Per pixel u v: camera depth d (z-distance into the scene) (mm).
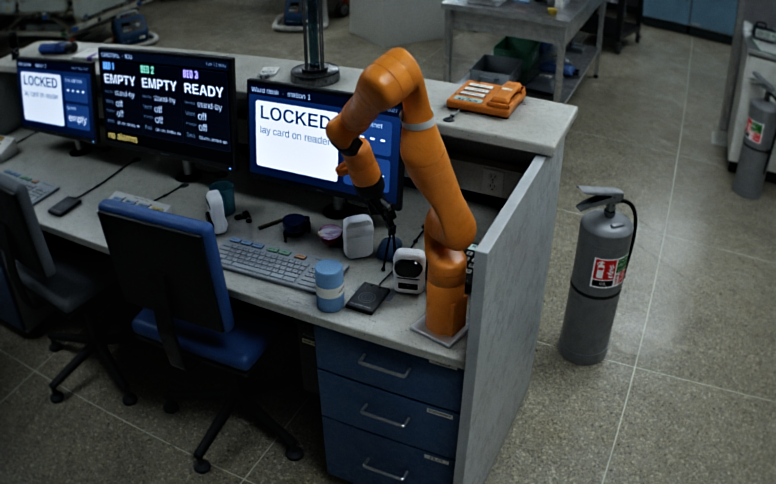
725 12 6831
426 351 1708
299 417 2504
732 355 2746
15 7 6406
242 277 1953
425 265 1862
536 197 1845
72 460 2251
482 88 2109
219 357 2016
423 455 1955
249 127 2119
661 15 7208
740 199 3926
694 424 2426
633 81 5650
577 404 2551
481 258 1481
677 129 4799
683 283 3197
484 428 1955
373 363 1846
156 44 6575
